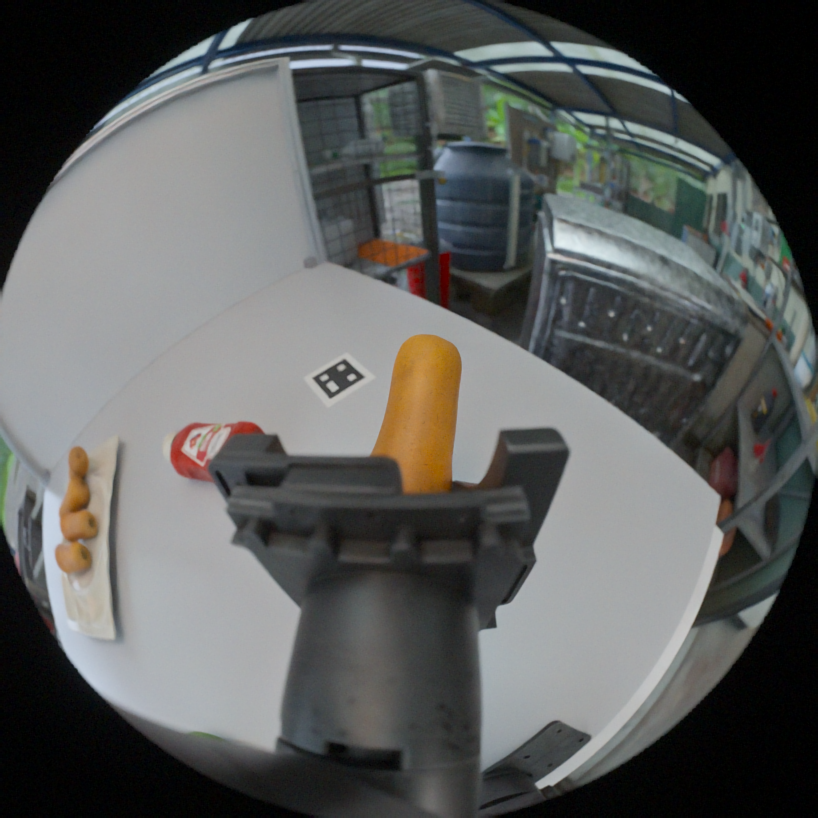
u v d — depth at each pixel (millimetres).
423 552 66
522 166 1808
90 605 144
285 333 524
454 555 64
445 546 67
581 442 316
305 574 72
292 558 68
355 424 368
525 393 375
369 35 606
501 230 1621
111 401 484
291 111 387
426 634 54
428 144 824
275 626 212
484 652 187
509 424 346
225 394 432
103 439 399
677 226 3427
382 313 529
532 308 918
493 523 64
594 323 677
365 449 342
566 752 71
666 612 155
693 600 147
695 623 452
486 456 321
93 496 288
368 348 464
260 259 641
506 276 1821
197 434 317
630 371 726
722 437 845
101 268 321
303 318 552
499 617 208
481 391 384
